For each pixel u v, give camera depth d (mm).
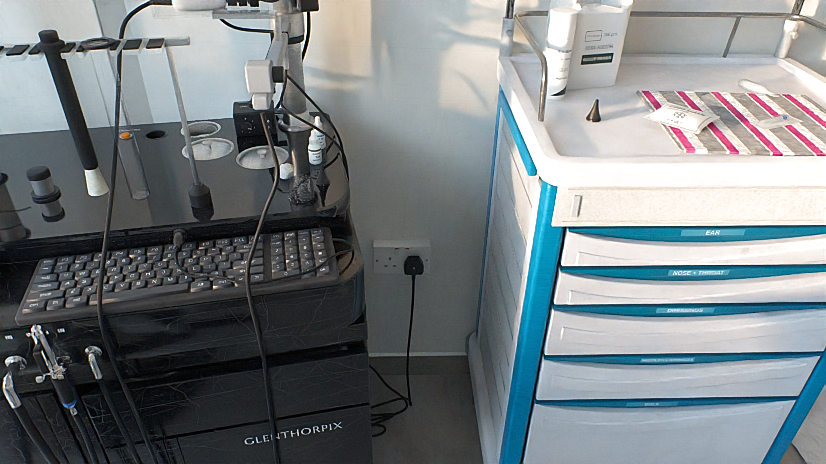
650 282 993
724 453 1250
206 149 1131
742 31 1263
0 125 1293
